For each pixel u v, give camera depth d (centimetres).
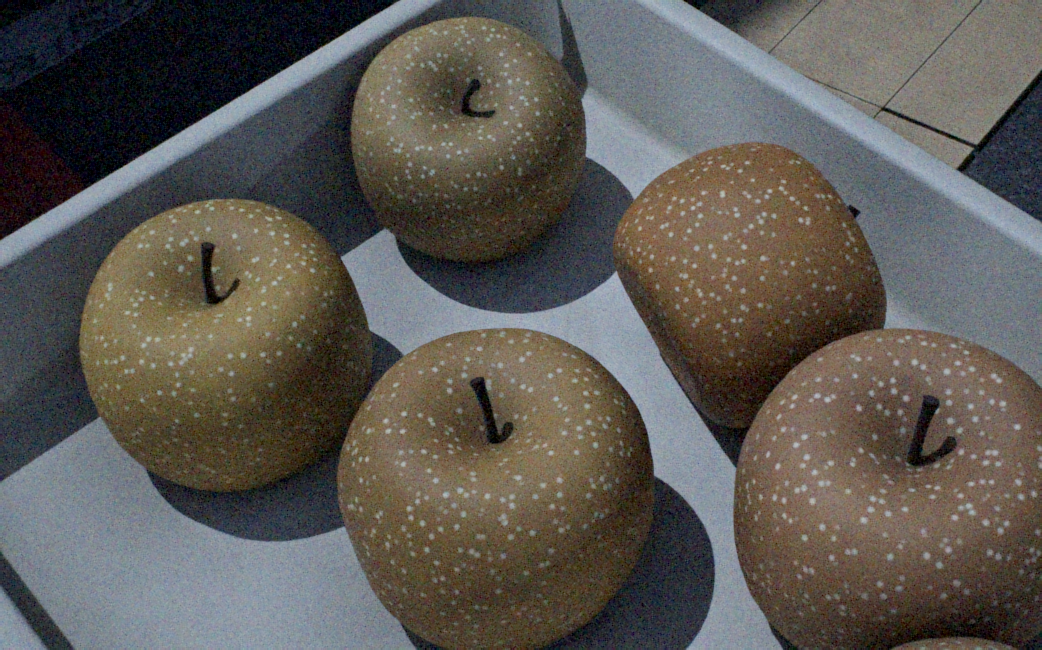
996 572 43.0
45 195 184.1
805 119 55.6
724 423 52.3
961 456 44.9
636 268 50.7
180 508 55.1
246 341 50.5
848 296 49.6
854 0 192.1
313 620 51.7
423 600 47.0
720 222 49.4
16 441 57.7
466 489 45.7
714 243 49.3
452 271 60.7
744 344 49.2
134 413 51.2
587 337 57.9
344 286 53.3
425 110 56.8
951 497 43.8
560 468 45.9
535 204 57.1
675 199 50.5
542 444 46.6
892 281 56.7
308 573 52.9
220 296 53.2
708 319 49.2
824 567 44.0
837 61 185.6
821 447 44.9
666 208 50.5
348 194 63.4
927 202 52.8
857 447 45.1
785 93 55.8
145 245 53.2
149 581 53.3
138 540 54.4
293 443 52.5
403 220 57.7
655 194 51.4
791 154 51.2
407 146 56.1
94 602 53.1
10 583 53.9
